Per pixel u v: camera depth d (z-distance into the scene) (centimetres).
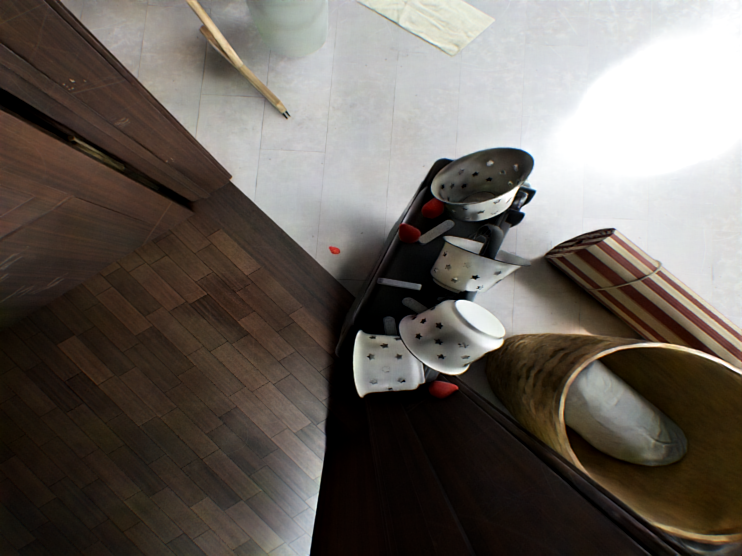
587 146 71.3
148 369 67.2
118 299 68.1
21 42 28.7
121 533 64.9
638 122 71.8
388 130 71.1
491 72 72.3
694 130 71.8
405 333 24.0
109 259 65.5
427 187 33.0
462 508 17.5
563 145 71.3
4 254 47.4
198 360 67.4
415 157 70.8
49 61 31.2
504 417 23.9
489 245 25.2
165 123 45.8
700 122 71.9
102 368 67.1
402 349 22.9
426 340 21.8
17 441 66.0
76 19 29.9
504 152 24.5
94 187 45.7
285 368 67.4
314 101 71.4
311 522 65.4
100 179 45.0
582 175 70.8
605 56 72.8
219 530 65.1
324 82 71.8
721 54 73.0
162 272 68.6
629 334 68.6
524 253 69.5
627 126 71.7
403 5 72.8
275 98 64.9
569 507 14.3
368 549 35.8
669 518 41.5
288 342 67.8
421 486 19.9
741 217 70.5
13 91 31.9
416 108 71.5
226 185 70.0
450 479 20.1
